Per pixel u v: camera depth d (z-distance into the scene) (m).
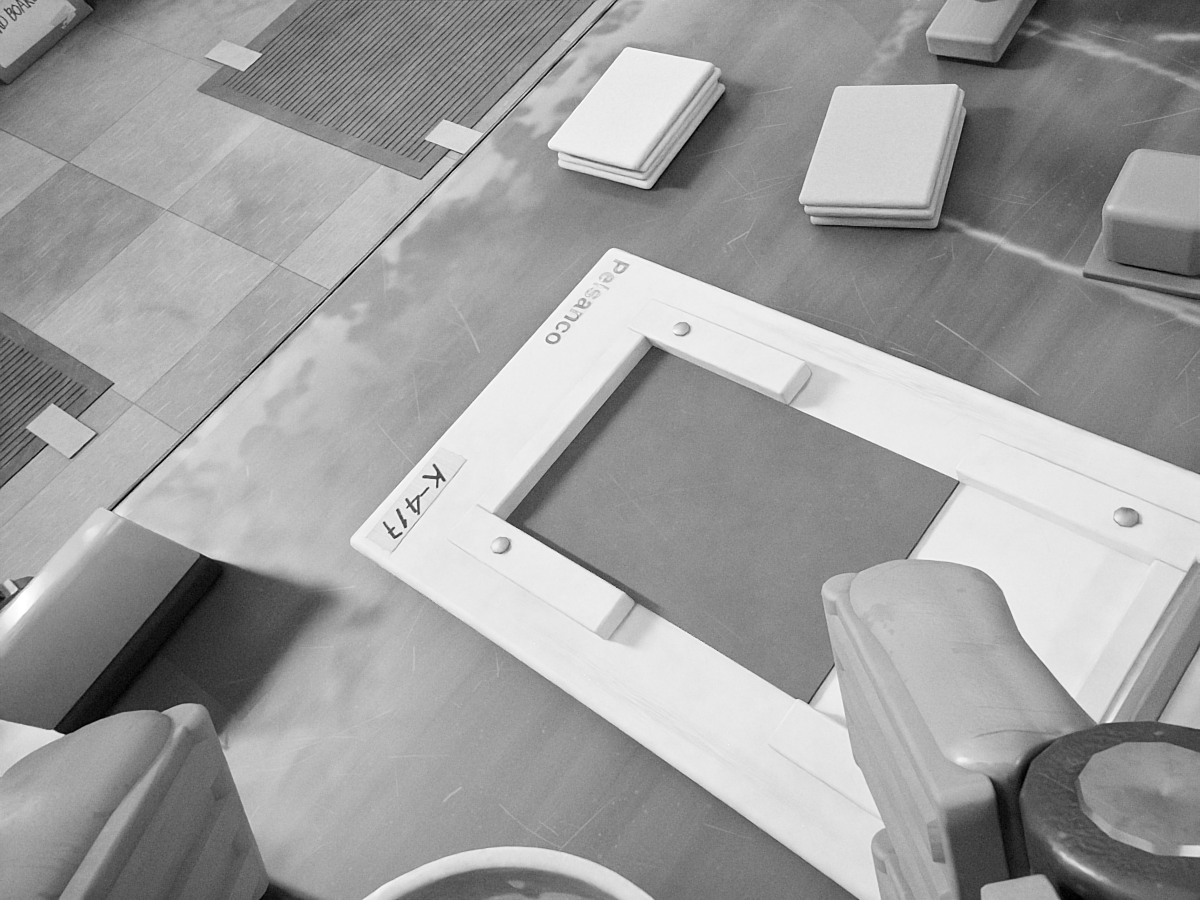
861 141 0.395
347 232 1.846
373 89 2.037
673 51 0.474
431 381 0.409
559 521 0.347
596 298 0.396
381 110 1.997
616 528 0.340
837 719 0.293
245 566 0.386
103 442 1.727
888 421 0.336
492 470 0.367
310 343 0.437
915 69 0.429
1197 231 0.321
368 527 0.368
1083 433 0.318
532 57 1.964
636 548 0.334
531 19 2.024
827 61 0.445
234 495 0.404
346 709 0.345
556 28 1.990
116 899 0.077
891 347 0.362
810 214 0.396
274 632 0.368
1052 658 0.287
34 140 2.235
